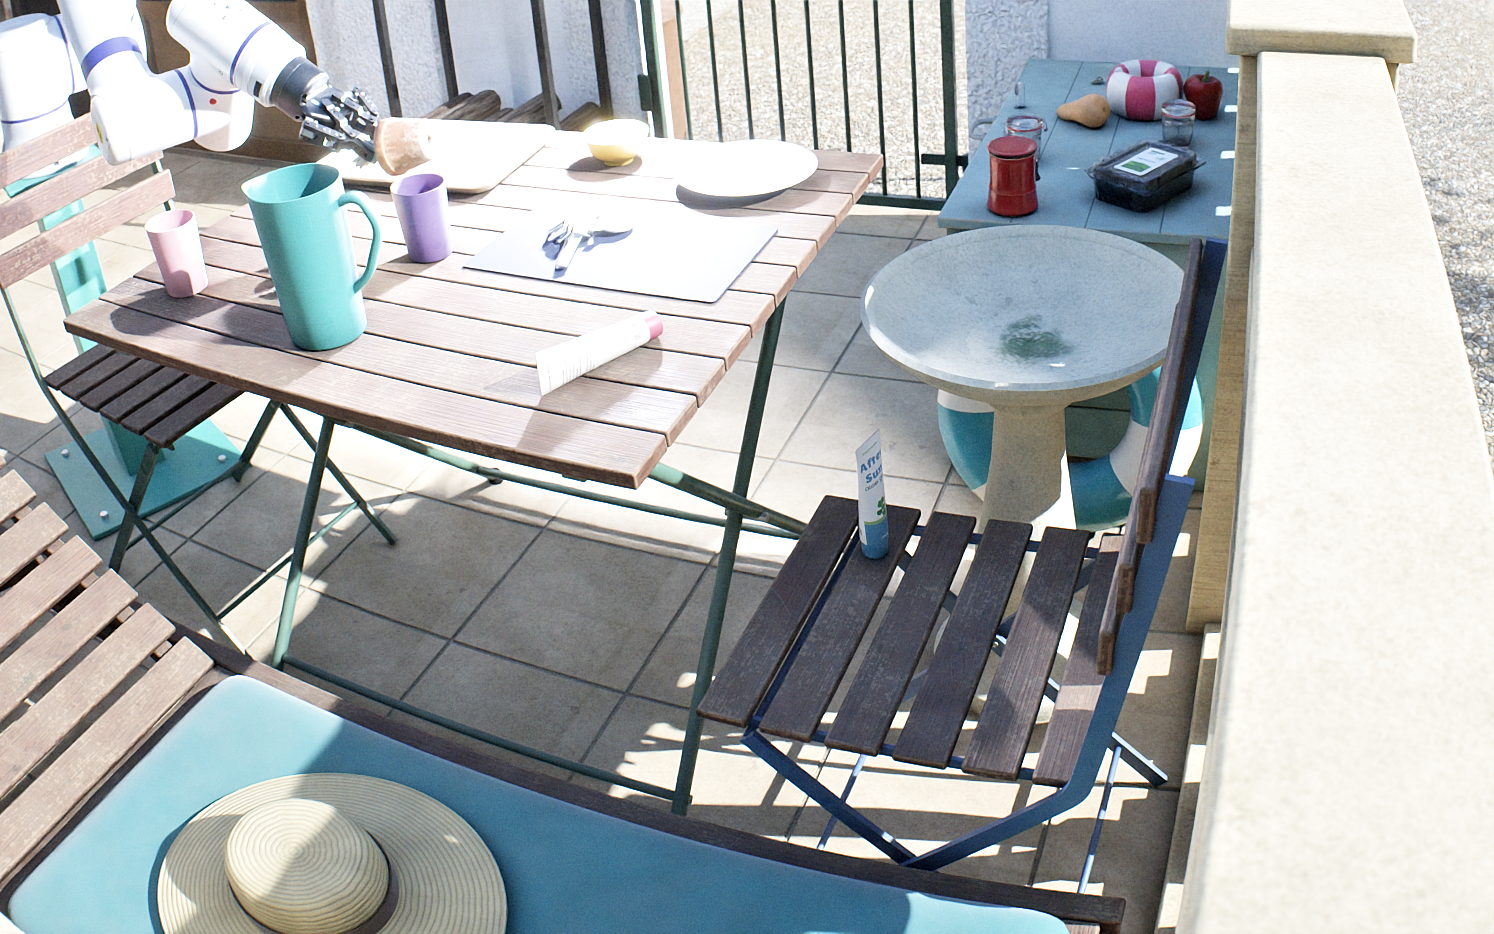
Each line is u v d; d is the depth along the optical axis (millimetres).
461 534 2075
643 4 3258
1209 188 2129
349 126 1453
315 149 3842
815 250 1548
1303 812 431
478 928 911
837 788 1514
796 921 963
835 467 2279
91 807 1023
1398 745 457
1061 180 2202
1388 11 1465
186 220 1451
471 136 1957
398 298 1425
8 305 1629
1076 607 1789
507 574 1975
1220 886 400
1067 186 2176
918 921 960
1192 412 1923
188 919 847
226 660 1319
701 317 1372
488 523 2110
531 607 1890
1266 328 830
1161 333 1493
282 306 1288
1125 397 2111
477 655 1767
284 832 916
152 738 1159
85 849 915
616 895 985
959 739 1597
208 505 2101
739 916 967
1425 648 514
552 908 964
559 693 1695
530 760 1552
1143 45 2874
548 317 1378
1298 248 942
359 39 3569
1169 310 1530
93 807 1024
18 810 952
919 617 1244
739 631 1843
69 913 819
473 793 1104
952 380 1366
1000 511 1599
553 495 2200
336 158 1854
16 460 2166
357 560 1981
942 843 1408
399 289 1448
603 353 1261
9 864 885
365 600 1877
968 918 960
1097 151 2323
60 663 1156
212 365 1258
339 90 1498
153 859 930
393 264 1516
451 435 1146
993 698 1118
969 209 2106
